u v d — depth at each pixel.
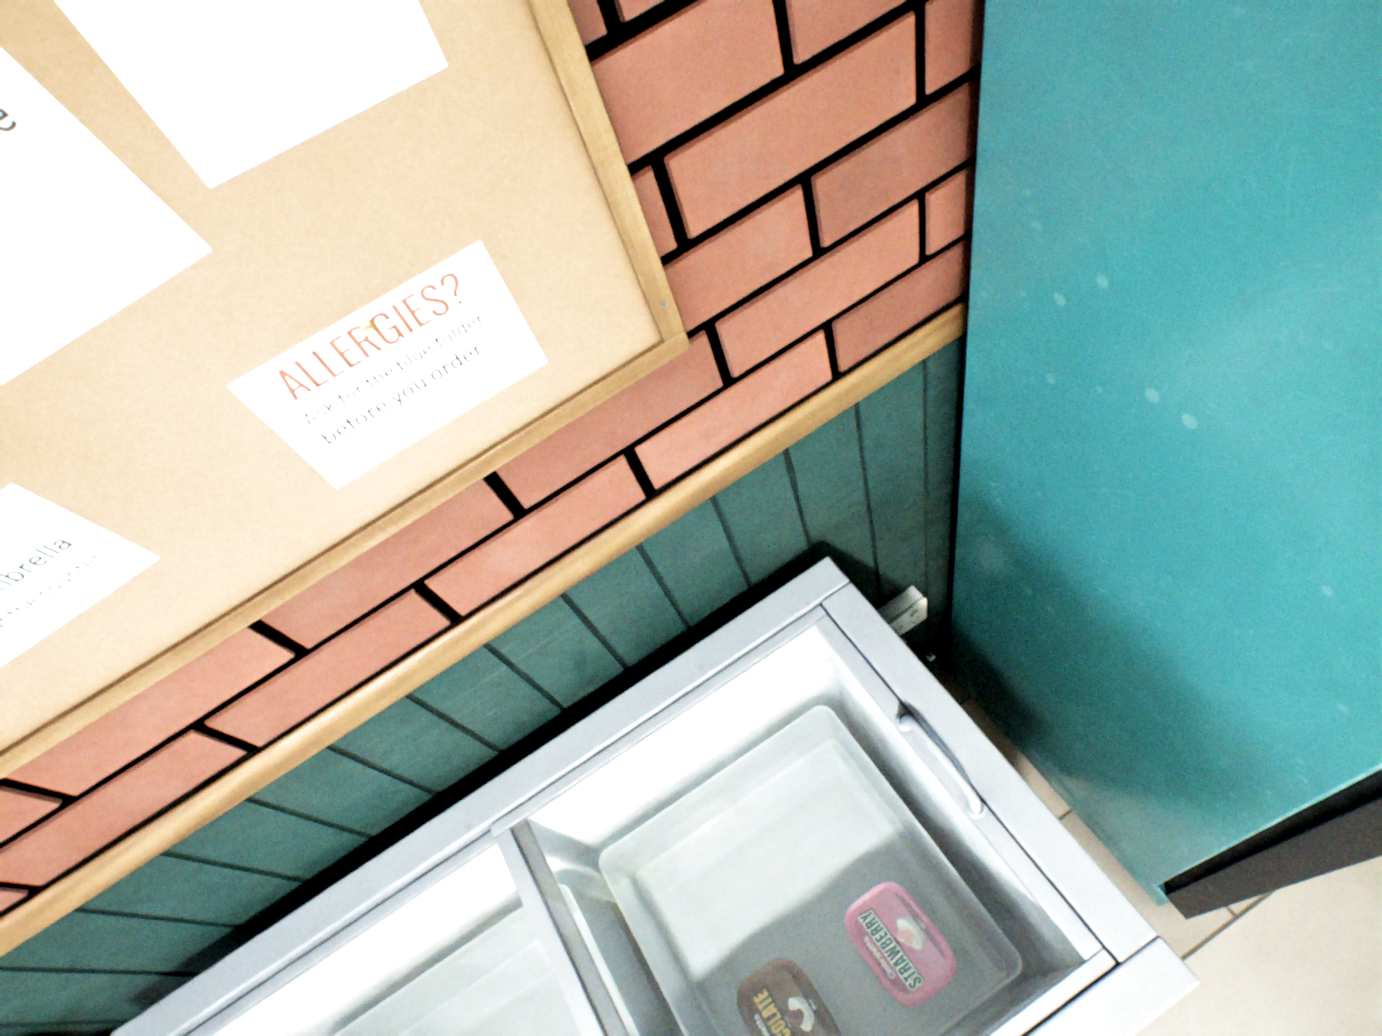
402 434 0.623
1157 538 0.809
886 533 1.221
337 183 0.476
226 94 0.418
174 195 0.438
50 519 0.526
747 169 0.637
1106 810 1.414
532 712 1.047
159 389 0.505
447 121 0.484
